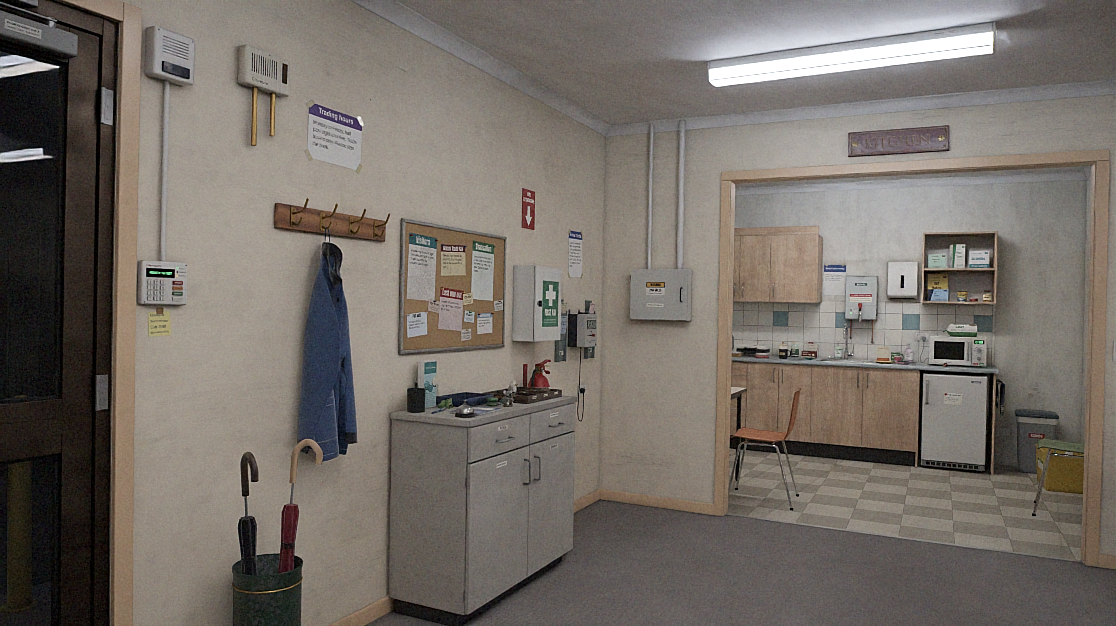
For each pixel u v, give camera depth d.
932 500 5.542
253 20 2.631
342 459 3.079
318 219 2.904
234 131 2.572
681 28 3.470
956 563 4.134
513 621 3.272
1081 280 6.642
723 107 4.807
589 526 4.730
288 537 2.588
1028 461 6.558
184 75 2.330
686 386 5.149
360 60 3.122
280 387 2.779
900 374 6.766
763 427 7.302
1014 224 6.872
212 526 2.526
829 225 7.589
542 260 4.591
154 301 2.292
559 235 4.788
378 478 3.281
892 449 6.793
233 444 2.597
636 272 5.189
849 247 7.505
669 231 5.205
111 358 2.206
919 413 7.070
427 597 3.234
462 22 3.451
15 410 1.982
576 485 5.094
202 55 2.452
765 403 7.295
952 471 6.585
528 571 3.612
